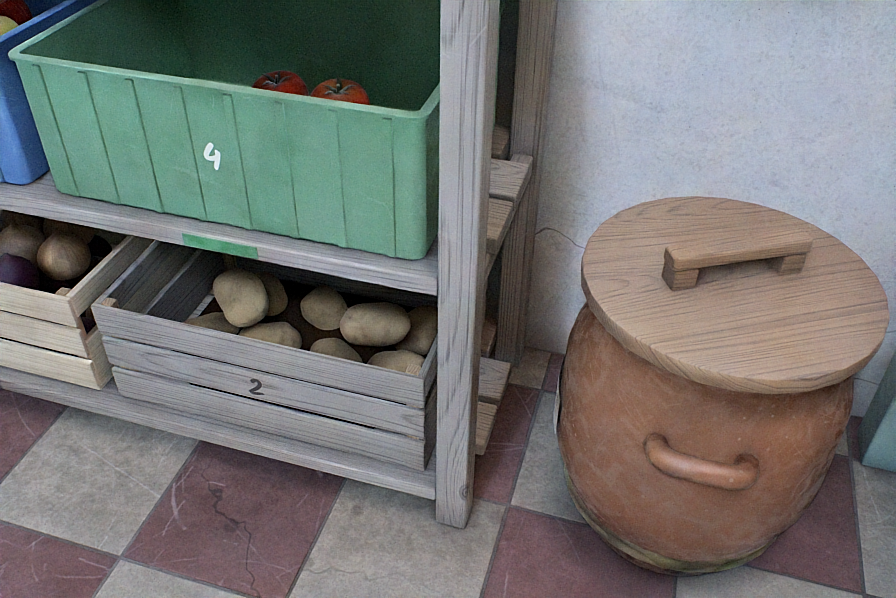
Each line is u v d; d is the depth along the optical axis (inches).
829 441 30.10
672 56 35.31
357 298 45.26
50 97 30.54
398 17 36.27
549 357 47.09
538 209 41.91
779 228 33.25
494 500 39.43
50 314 38.58
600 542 37.64
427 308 42.82
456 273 29.02
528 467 40.95
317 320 43.33
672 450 28.26
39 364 41.35
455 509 37.30
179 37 39.61
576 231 42.04
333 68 38.75
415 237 29.55
